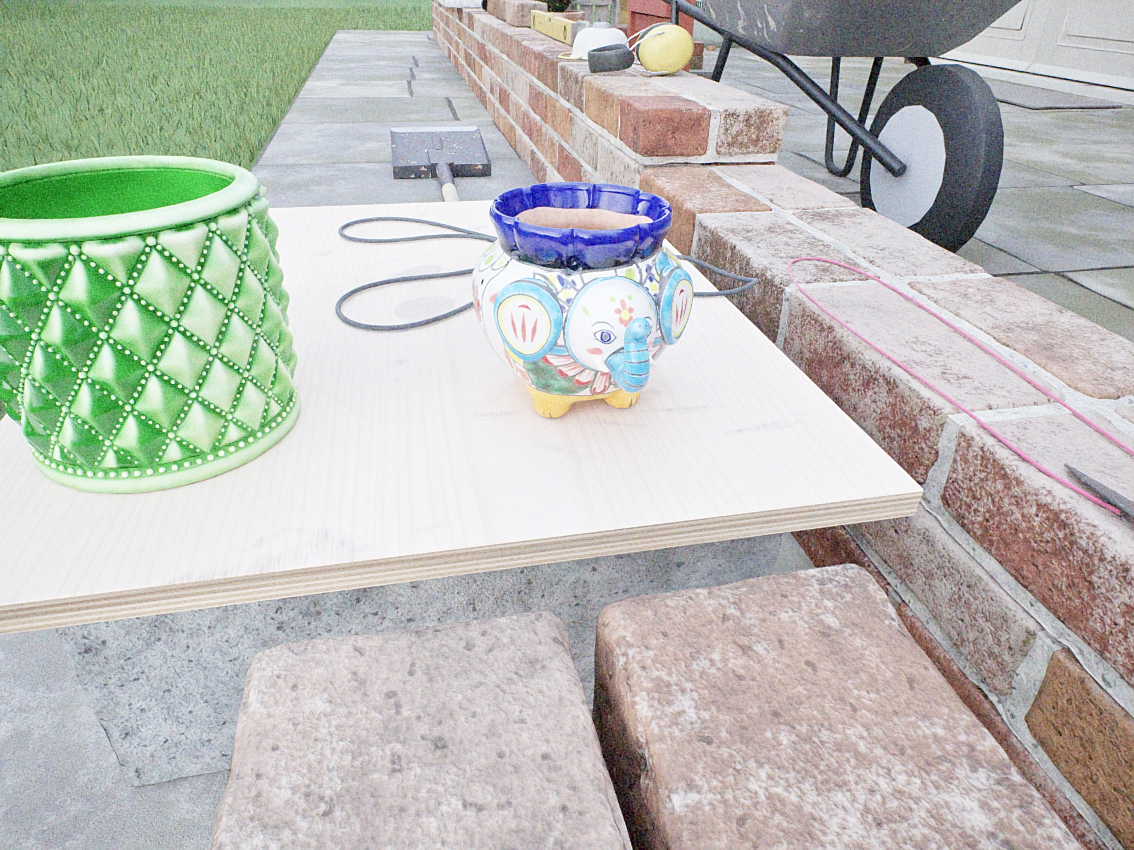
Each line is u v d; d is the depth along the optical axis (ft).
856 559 2.023
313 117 8.517
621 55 4.356
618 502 1.250
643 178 3.505
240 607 1.414
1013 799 0.652
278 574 1.099
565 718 0.714
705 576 1.642
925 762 0.682
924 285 2.285
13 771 1.635
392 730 0.698
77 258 1.033
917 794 0.655
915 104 4.255
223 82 10.844
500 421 1.464
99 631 1.374
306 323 1.839
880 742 0.698
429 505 1.232
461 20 11.199
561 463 1.344
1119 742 1.277
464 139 6.773
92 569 1.087
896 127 4.428
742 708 0.728
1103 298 4.199
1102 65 11.372
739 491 1.283
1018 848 0.617
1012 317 2.088
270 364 1.295
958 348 1.904
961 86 3.962
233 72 11.704
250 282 1.216
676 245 3.164
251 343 1.241
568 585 1.565
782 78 12.648
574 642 1.665
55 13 21.287
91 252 1.031
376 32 19.024
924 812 0.640
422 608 1.515
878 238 2.684
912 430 1.741
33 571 1.081
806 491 1.288
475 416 1.478
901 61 15.187
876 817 0.636
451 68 12.808
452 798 0.642
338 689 0.736
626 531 1.202
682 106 3.510
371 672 0.755
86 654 1.395
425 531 1.175
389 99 9.753
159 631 1.414
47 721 1.743
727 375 1.651
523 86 6.468
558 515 1.217
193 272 1.128
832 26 4.351
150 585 1.063
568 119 4.946
